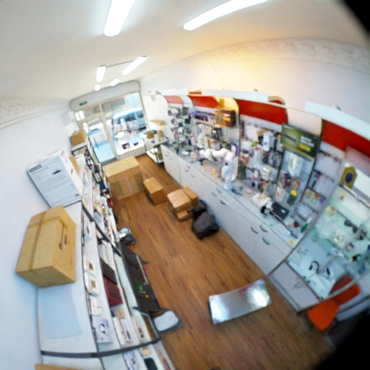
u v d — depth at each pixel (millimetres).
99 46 781
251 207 1816
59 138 2734
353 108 366
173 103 3521
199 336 1188
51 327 447
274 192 1652
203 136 2887
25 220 982
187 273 2147
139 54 1344
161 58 1846
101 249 1701
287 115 1096
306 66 655
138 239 2997
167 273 2235
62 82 1462
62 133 3047
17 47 326
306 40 434
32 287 657
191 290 1872
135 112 9122
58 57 684
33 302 568
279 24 399
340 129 549
